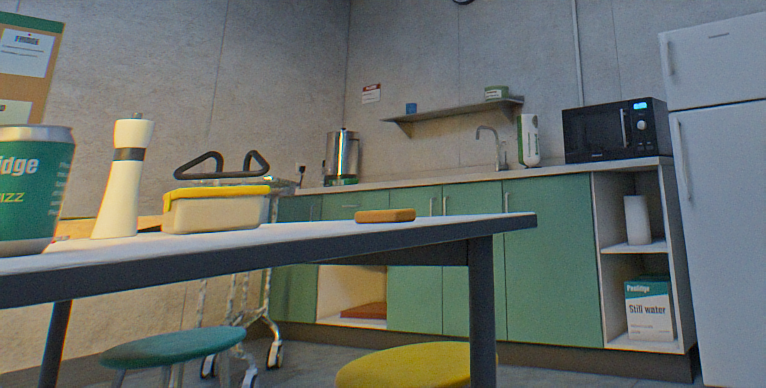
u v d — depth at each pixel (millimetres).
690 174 2199
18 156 469
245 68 3673
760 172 2067
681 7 3085
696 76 2294
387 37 4271
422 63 4003
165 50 3249
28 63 2674
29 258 421
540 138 3330
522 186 2649
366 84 4254
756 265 1990
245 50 3701
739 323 1968
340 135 3786
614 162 2421
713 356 1982
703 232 2115
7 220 453
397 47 4183
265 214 3570
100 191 2821
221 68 3526
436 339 2748
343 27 4511
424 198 2938
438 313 2702
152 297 2919
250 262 458
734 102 2200
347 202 3227
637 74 3115
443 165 3657
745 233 2037
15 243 453
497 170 3326
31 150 475
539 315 2430
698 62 2305
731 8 2935
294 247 496
